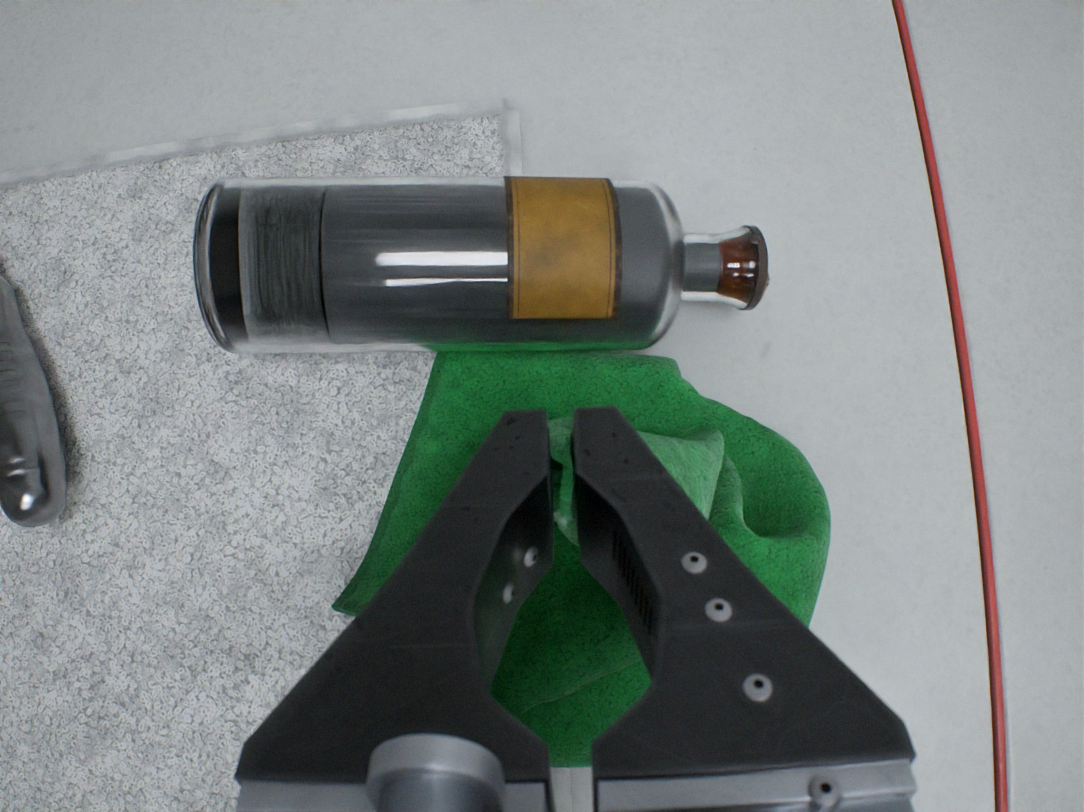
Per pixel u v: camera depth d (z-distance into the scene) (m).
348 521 0.245
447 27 0.296
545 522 0.140
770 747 0.089
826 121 0.275
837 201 0.266
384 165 0.277
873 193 0.266
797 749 0.089
